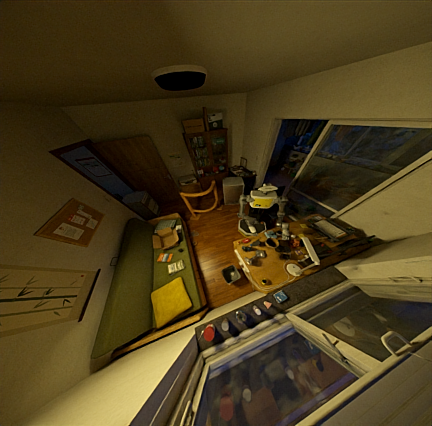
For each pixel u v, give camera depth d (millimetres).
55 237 955
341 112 1178
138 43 441
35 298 738
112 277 1288
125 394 430
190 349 689
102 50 461
